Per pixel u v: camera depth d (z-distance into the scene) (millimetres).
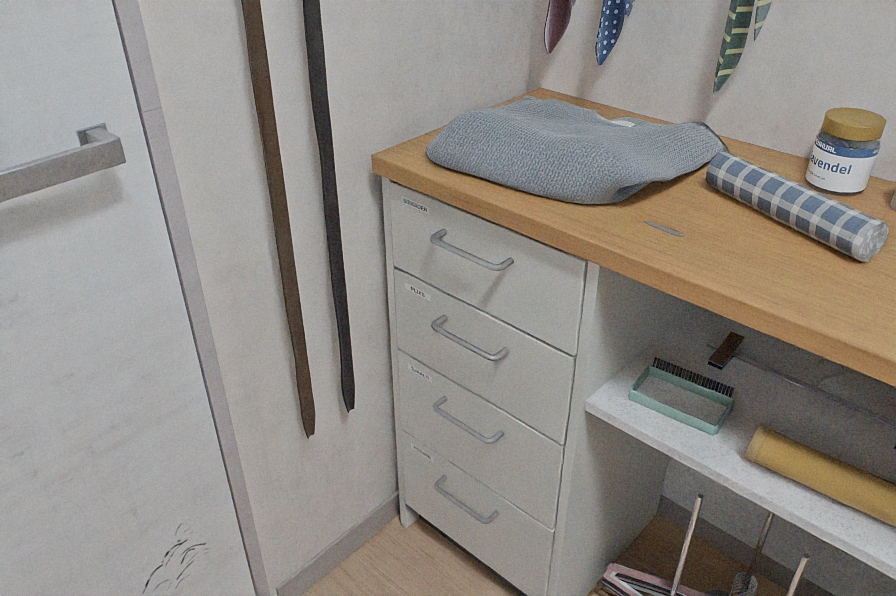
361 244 1246
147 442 1068
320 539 1488
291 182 1083
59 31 775
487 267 1036
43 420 932
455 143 1064
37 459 946
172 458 1115
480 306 1139
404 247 1208
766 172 956
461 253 1062
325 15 1016
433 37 1186
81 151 787
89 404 972
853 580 1378
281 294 1153
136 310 971
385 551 1585
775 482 957
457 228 1100
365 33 1080
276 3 952
